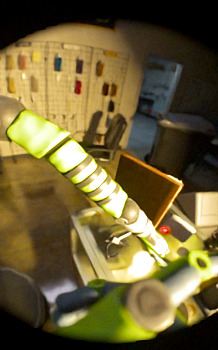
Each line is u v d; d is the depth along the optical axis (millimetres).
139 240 1136
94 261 556
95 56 2114
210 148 2505
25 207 1817
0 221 1598
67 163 314
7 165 2449
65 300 82
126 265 960
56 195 2062
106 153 2226
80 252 997
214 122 4491
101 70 2155
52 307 1047
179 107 3519
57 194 2080
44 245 1471
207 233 1283
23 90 2013
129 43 2161
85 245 605
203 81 3297
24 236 1510
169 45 2415
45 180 2283
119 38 2051
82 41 1896
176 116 2348
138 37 2137
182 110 3633
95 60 2155
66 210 1878
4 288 899
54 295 1125
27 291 920
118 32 1977
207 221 1161
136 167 534
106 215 1904
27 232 1554
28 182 2190
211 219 1169
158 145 2375
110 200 362
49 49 1802
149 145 4038
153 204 542
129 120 3177
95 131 2995
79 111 2598
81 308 85
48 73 2011
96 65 2212
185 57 2706
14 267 1245
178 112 3636
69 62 2029
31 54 1750
